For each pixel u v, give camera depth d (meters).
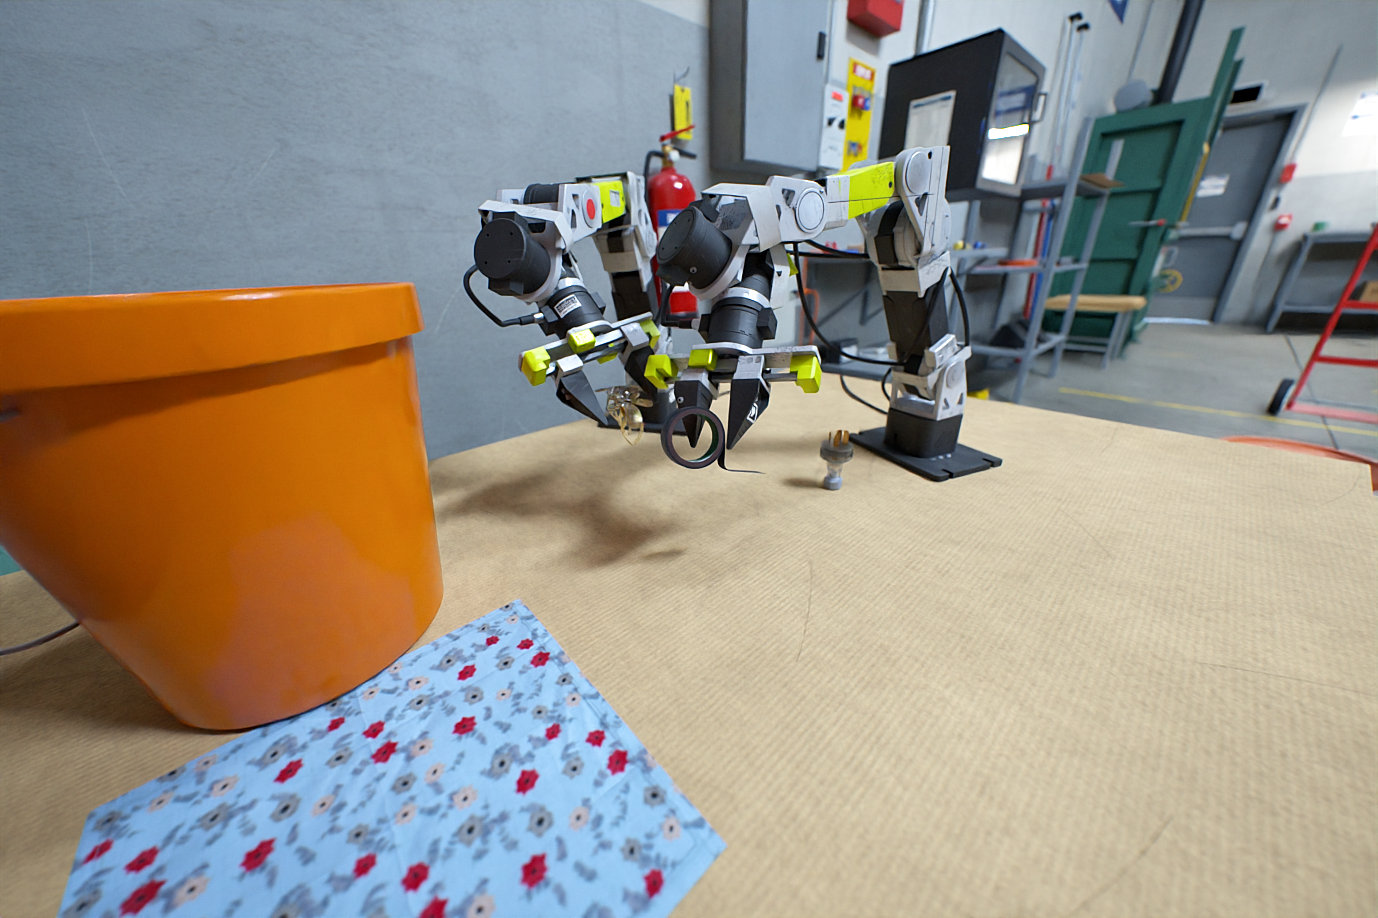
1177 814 0.246
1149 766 0.269
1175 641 0.353
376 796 0.266
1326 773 0.263
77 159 0.661
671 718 0.307
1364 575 0.415
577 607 0.409
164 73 0.692
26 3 0.604
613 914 0.215
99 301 0.189
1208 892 0.216
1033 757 0.276
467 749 0.290
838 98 1.610
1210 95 3.237
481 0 0.924
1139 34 4.260
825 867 0.229
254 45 0.743
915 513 0.538
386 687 0.336
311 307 0.241
